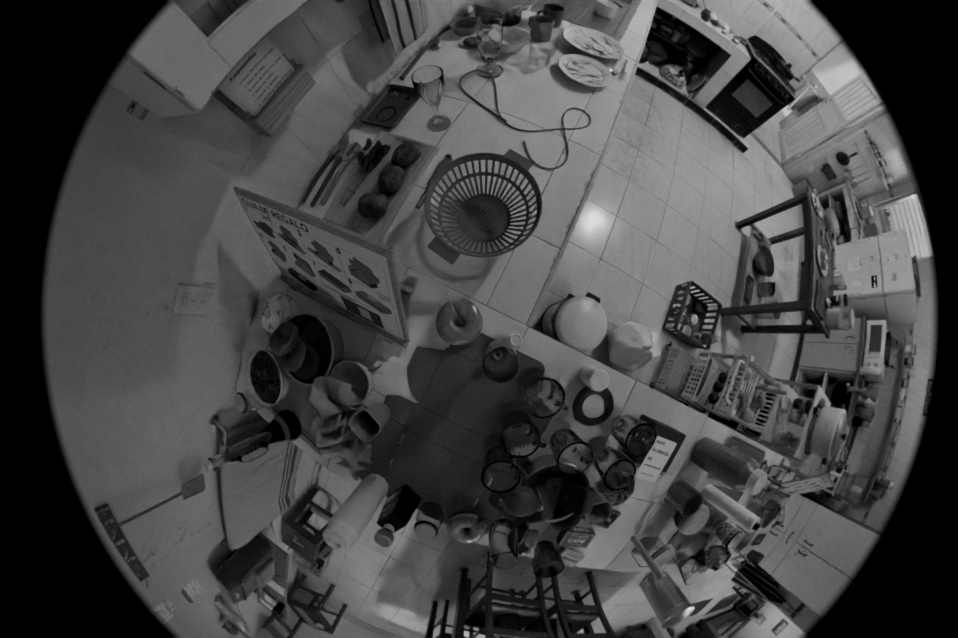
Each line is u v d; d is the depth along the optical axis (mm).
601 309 1147
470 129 617
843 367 821
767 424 780
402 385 594
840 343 915
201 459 443
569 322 1132
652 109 1575
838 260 943
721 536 507
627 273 1524
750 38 580
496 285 602
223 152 299
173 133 156
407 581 1442
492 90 623
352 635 1152
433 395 590
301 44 285
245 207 368
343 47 389
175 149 180
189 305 358
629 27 645
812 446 506
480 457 585
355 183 598
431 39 598
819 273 700
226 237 416
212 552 395
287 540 1018
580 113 619
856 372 641
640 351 1227
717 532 537
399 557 1454
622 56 633
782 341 1501
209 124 226
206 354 451
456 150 614
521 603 1034
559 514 523
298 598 1259
